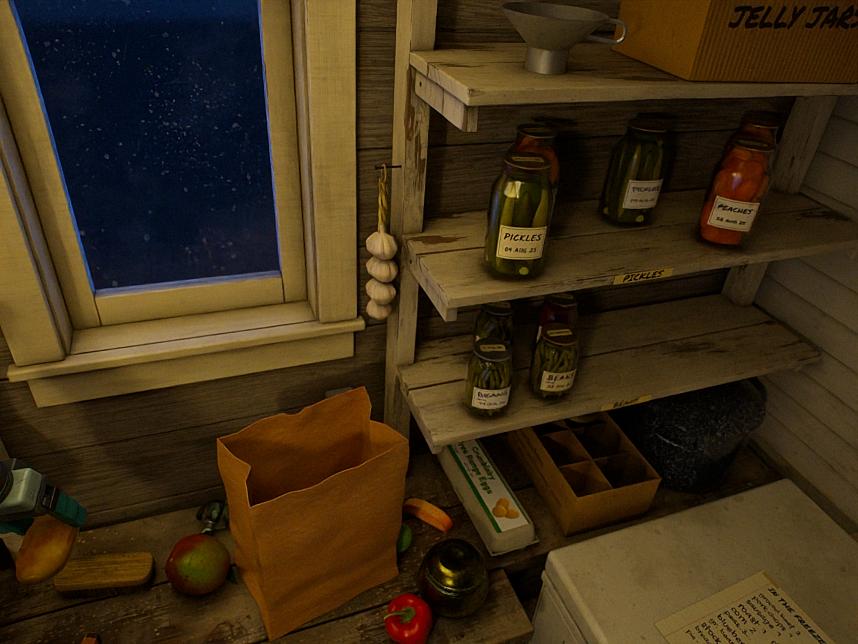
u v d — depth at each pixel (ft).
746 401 4.451
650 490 4.178
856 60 2.887
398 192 3.259
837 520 4.499
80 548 3.819
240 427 4.049
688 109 3.937
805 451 4.679
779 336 4.452
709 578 3.759
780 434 4.870
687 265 3.271
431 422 3.436
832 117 4.118
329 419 3.517
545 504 4.383
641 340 4.279
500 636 3.564
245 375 3.835
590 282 3.079
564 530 4.158
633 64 2.919
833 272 4.252
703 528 4.074
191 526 4.020
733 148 3.324
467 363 3.911
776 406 4.863
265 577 3.115
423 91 2.799
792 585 3.756
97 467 3.819
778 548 3.979
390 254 3.272
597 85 2.497
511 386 3.753
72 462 3.733
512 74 2.553
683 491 4.552
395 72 3.025
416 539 4.064
